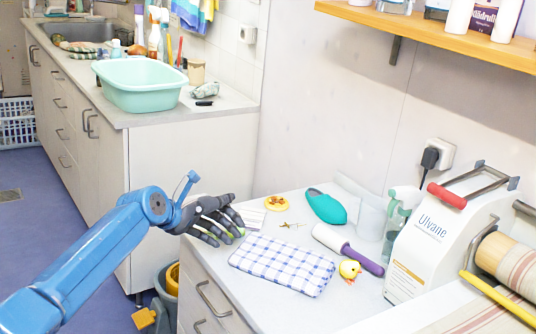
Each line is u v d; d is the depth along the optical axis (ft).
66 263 2.621
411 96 4.628
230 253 4.256
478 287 3.429
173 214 3.415
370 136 5.146
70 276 2.583
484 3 3.593
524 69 2.988
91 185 7.624
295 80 6.061
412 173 4.762
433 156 4.259
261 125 6.872
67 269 2.586
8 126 11.076
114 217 2.981
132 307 7.268
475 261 3.601
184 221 3.509
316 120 5.842
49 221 9.004
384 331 3.126
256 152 7.100
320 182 5.965
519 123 3.820
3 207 9.260
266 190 7.036
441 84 4.340
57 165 9.715
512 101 3.839
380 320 3.211
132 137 5.957
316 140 5.901
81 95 7.232
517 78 3.779
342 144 5.526
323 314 3.702
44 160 11.078
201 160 6.643
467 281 3.797
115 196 6.591
